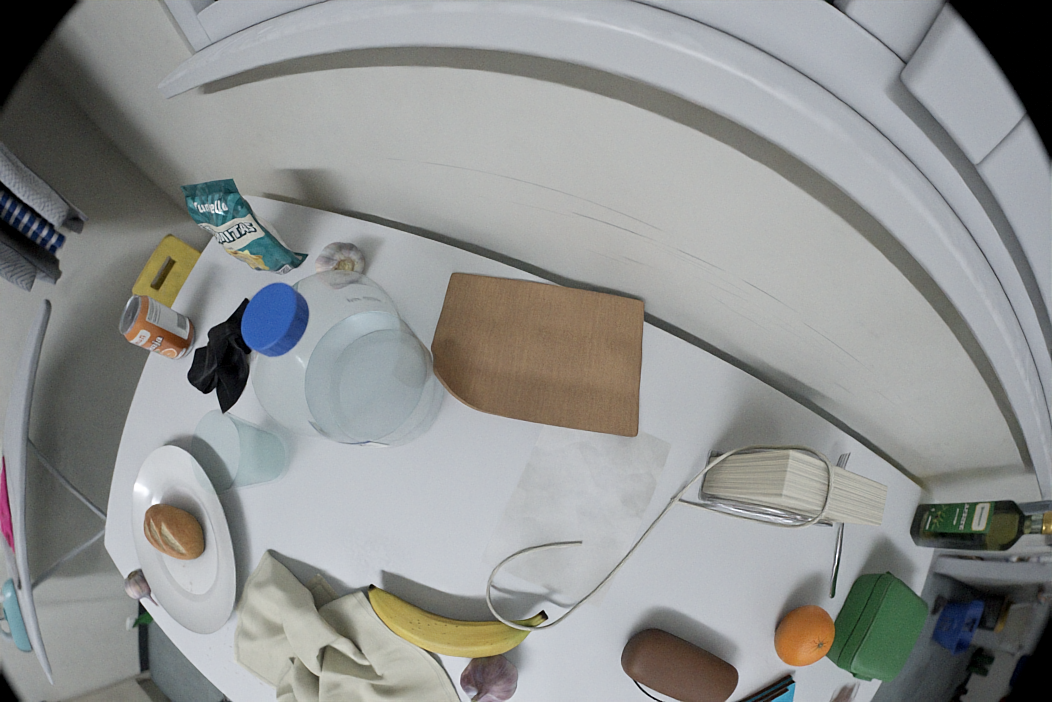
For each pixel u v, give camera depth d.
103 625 0.546
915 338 0.165
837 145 0.081
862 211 0.127
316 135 0.287
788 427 0.322
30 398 0.229
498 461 0.324
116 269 0.569
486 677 0.244
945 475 0.254
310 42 0.122
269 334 0.150
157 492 0.307
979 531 0.131
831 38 0.054
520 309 0.352
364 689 0.263
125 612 0.711
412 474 0.323
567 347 0.342
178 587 0.280
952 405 0.171
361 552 0.306
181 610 0.264
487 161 0.265
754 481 0.227
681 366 0.340
